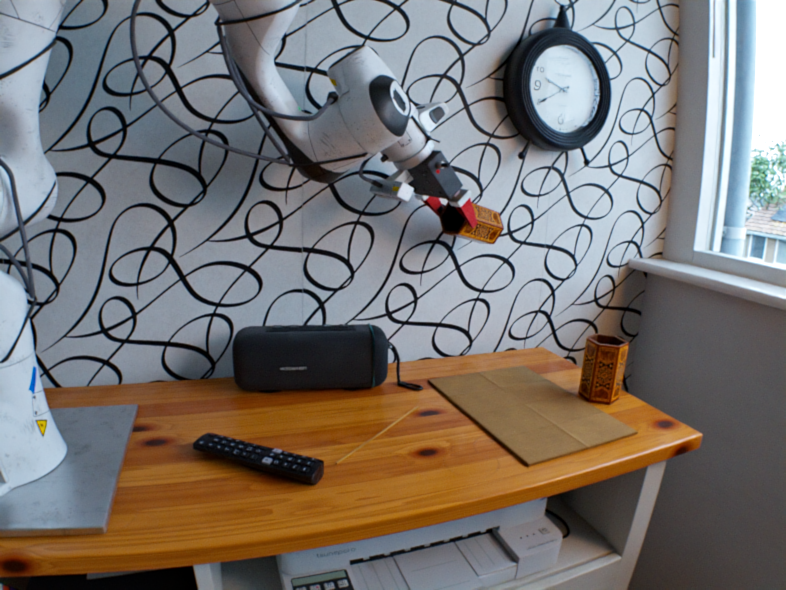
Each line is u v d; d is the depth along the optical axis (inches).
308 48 31.86
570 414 29.65
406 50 34.14
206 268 33.02
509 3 35.87
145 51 28.35
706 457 40.40
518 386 33.81
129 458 22.93
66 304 30.17
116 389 30.52
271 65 23.90
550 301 43.66
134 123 29.22
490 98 37.22
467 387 33.48
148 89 20.98
